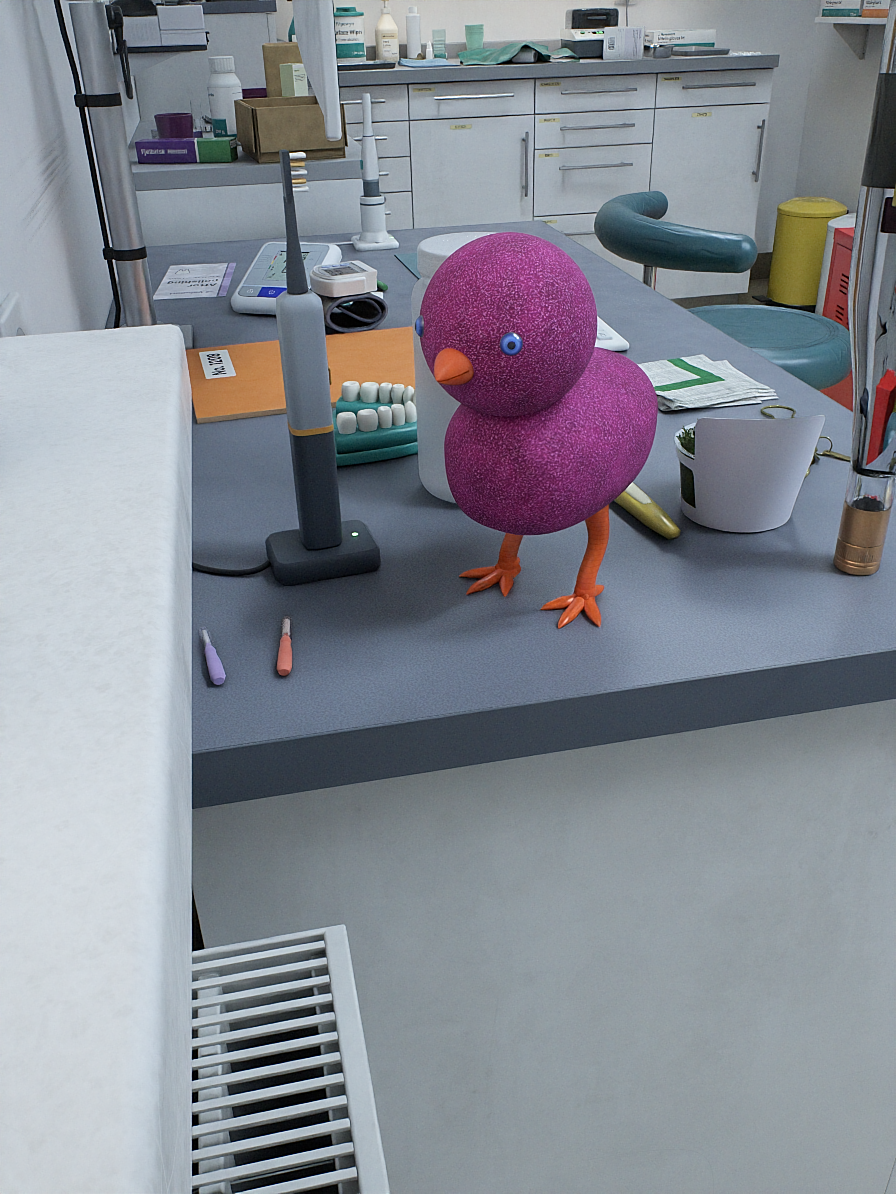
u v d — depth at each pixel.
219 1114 0.465
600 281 1.438
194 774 0.561
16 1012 0.185
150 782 0.241
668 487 0.835
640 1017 0.795
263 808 0.620
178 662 0.307
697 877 0.731
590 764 0.658
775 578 0.702
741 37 4.034
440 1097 0.791
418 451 0.823
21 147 0.894
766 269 4.516
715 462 0.731
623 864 0.708
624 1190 0.909
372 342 1.189
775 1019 0.833
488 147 3.491
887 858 0.764
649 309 1.305
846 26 3.747
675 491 0.828
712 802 0.697
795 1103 0.899
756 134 3.657
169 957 0.207
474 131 3.457
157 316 1.336
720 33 4.010
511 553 0.702
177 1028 0.205
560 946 0.736
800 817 0.723
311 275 1.236
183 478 0.434
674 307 1.310
